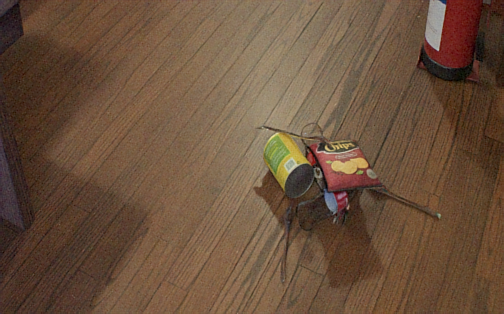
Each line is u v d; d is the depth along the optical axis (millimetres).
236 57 1812
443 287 1299
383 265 1337
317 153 1432
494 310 1259
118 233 1381
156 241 1369
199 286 1295
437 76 1766
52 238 1365
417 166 1535
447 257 1351
